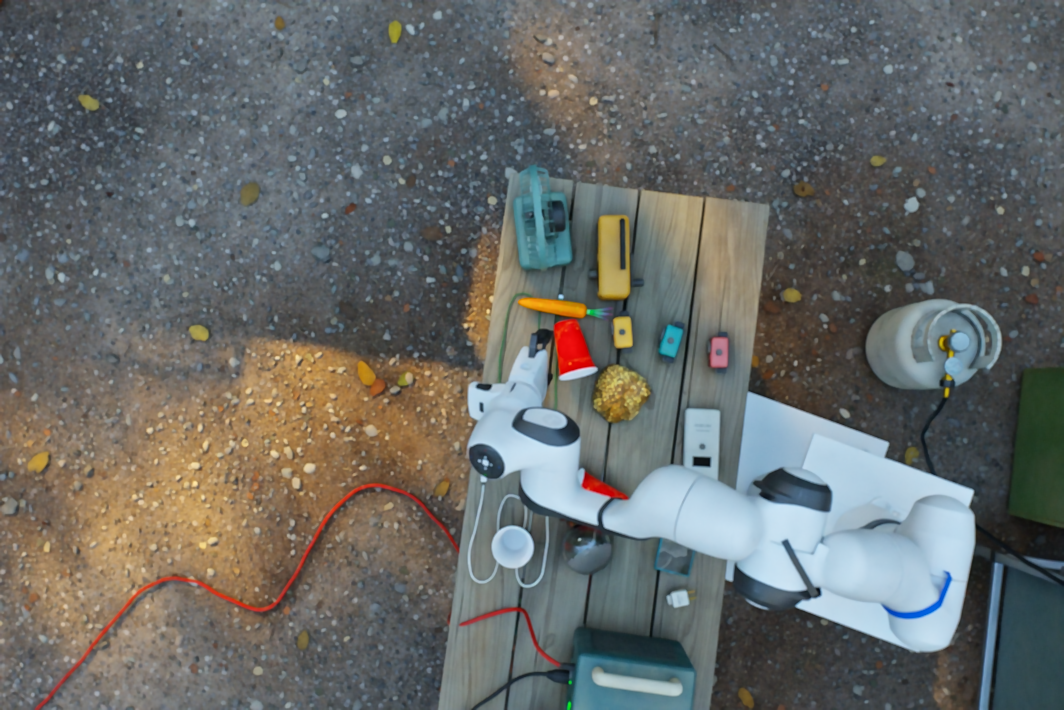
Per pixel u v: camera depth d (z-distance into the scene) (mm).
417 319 2847
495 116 2873
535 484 1603
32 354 2863
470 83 2876
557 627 2001
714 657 1991
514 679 1966
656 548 2005
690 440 1989
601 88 2867
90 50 2908
